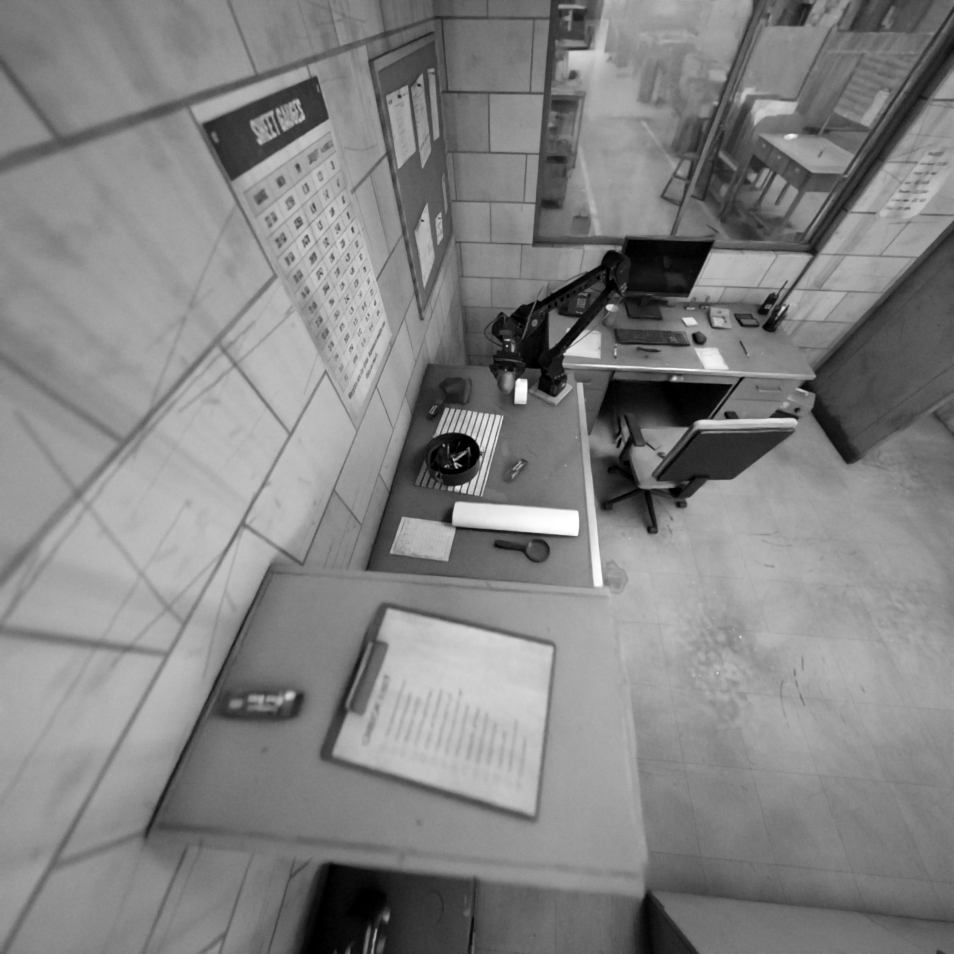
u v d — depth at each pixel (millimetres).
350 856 413
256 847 417
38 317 304
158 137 393
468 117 1643
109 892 391
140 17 368
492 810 434
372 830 426
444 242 1766
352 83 801
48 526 320
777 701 1621
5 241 282
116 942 402
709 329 2058
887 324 2181
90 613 357
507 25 1411
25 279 295
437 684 510
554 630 557
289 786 449
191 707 482
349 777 454
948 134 1575
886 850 1344
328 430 792
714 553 2040
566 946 1209
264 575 611
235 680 517
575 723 488
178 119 414
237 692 491
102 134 342
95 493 354
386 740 473
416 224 1301
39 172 299
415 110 1202
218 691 510
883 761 1497
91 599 357
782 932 1074
